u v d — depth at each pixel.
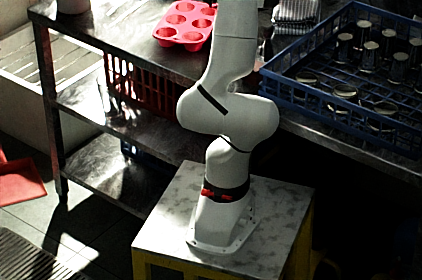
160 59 2.800
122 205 3.311
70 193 3.628
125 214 3.524
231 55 2.194
